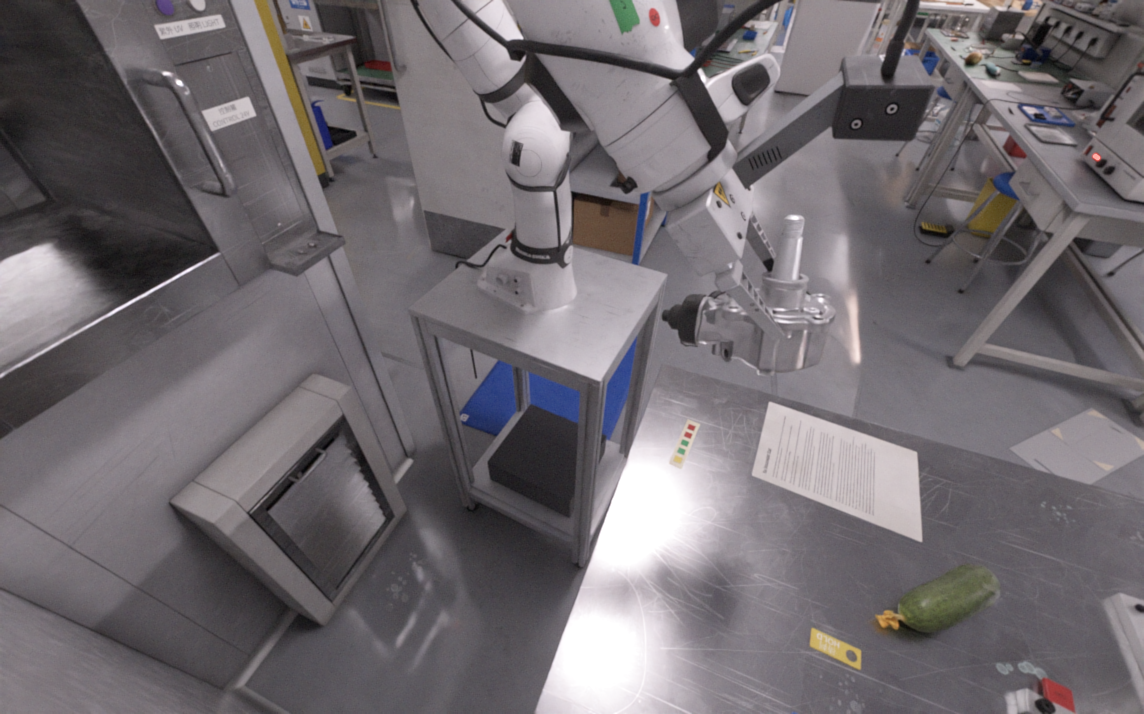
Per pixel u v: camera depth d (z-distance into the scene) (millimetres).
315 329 1148
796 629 576
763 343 425
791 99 5166
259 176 863
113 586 866
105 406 776
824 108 309
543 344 918
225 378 962
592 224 2489
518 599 1381
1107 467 1767
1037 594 614
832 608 595
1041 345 2272
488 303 1007
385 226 2932
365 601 1366
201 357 903
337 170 3513
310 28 4604
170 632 1002
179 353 863
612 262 1136
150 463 868
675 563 630
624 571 621
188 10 694
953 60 3177
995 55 3302
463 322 959
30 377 619
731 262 361
